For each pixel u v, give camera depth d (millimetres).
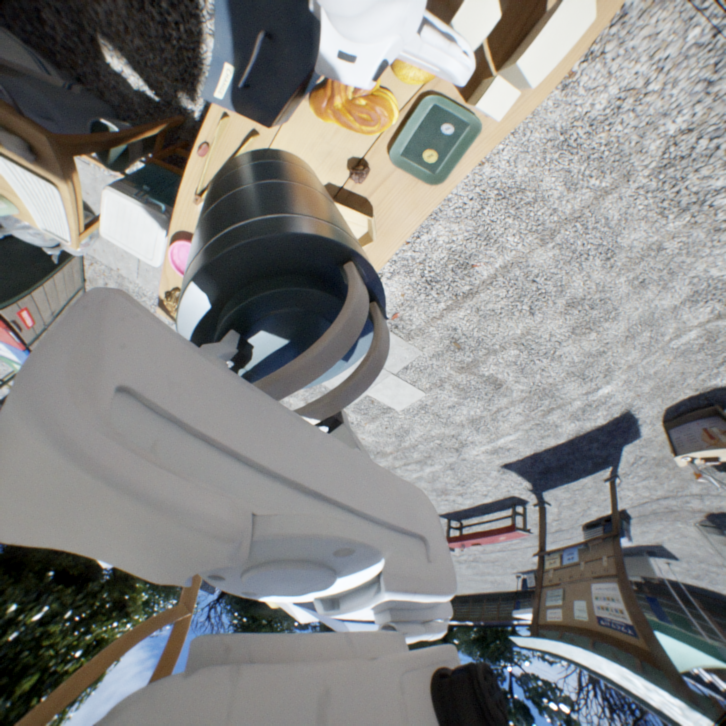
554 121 878
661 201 966
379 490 141
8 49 648
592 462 2835
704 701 1931
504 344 1899
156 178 992
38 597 8623
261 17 283
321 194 212
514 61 267
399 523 133
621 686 1992
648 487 3264
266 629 21044
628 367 1776
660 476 2953
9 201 791
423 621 116
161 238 1006
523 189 1182
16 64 628
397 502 146
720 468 2559
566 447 2678
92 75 981
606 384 1955
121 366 72
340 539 79
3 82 871
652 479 3046
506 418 2483
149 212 918
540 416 2378
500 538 3966
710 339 1394
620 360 1753
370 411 2765
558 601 2663
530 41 255
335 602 110
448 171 495
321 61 212
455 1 291
